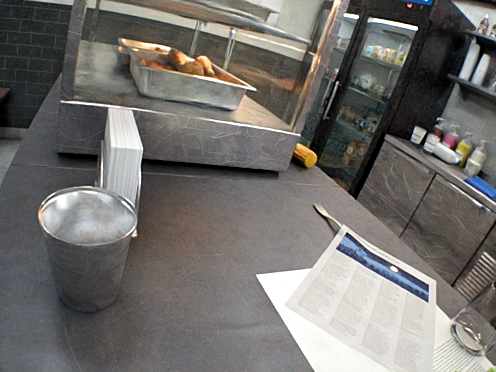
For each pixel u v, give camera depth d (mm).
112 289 282
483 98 1958
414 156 1868
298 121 678
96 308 280
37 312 254
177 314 316
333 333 351
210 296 353
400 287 475
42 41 1973
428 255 1747
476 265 1468
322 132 2641
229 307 347
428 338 380
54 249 231
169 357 267
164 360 263
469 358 357
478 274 1450
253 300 368
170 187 544
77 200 290
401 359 335
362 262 511
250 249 457
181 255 400
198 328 308
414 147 1997
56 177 459
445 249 1648
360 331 365
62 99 459
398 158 1985
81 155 545
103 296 276
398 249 595
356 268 490
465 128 2108
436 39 1837
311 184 760
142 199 485
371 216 700
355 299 420
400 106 2032
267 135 665
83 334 256
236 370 276
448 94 2193
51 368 214
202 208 517
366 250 549
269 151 690
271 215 565
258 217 545
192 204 518
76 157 533
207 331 308
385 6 2027
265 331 330
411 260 570
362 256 525
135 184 360
